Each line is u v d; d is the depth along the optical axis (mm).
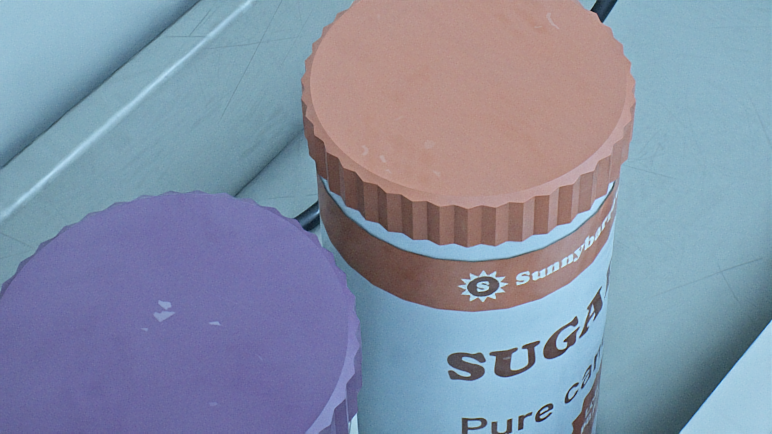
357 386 381
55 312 384
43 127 549
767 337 485
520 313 439
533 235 418
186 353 374
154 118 561
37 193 523
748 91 661
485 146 416
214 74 581
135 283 389
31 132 544
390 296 442
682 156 636
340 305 381
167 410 363
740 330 576
